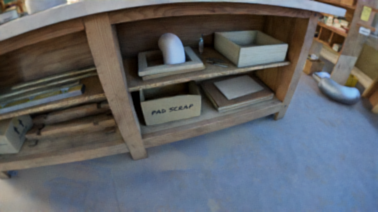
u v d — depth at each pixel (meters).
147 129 0.889
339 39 1.377
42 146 0.739
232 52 0.857
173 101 0.858
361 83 1.637
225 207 0.699
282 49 0.871
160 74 0.748
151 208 0.694
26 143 0.738
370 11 0.940
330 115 1.188
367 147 0.873
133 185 0.788
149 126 0.908
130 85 0.704
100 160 0.899
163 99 0.832
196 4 0.530
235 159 0.925
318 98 1.387
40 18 0.317
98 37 0.486
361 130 1.014
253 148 0.983
